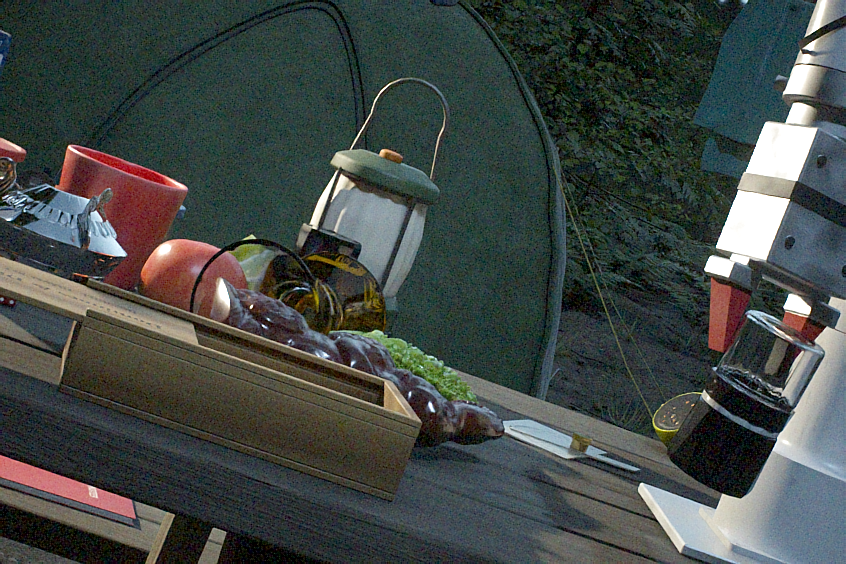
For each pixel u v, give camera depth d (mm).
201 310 1313
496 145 5988
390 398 1214
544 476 1439
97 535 2000
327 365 1241
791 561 1372
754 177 1144
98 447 1069
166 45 6011
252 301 1289
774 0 3799
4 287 1093
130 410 1110
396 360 1399
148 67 5947
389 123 5990
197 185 5679
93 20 6014
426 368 1431
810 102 1130
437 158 1738
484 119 6038
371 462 1139
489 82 6144
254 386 1120
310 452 1132
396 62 6162
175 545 1759
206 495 1080
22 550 3349
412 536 1098
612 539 1289
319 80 6079
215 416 1119
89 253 1411
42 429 1064
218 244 5541
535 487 1378
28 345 1211
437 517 1151
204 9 6142
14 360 1142
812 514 1368
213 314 1282
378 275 1703
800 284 1141
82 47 5958
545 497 1353
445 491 1240
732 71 3820
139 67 5944
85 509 2062
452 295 5755
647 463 1711
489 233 5842
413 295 5721
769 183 1129
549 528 1246
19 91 5874
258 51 6105
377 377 1251
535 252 5861
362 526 1093
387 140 5950
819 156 1111
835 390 1387
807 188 1110
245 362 1118
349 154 1709
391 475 1143
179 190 1552
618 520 1370
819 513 1368
